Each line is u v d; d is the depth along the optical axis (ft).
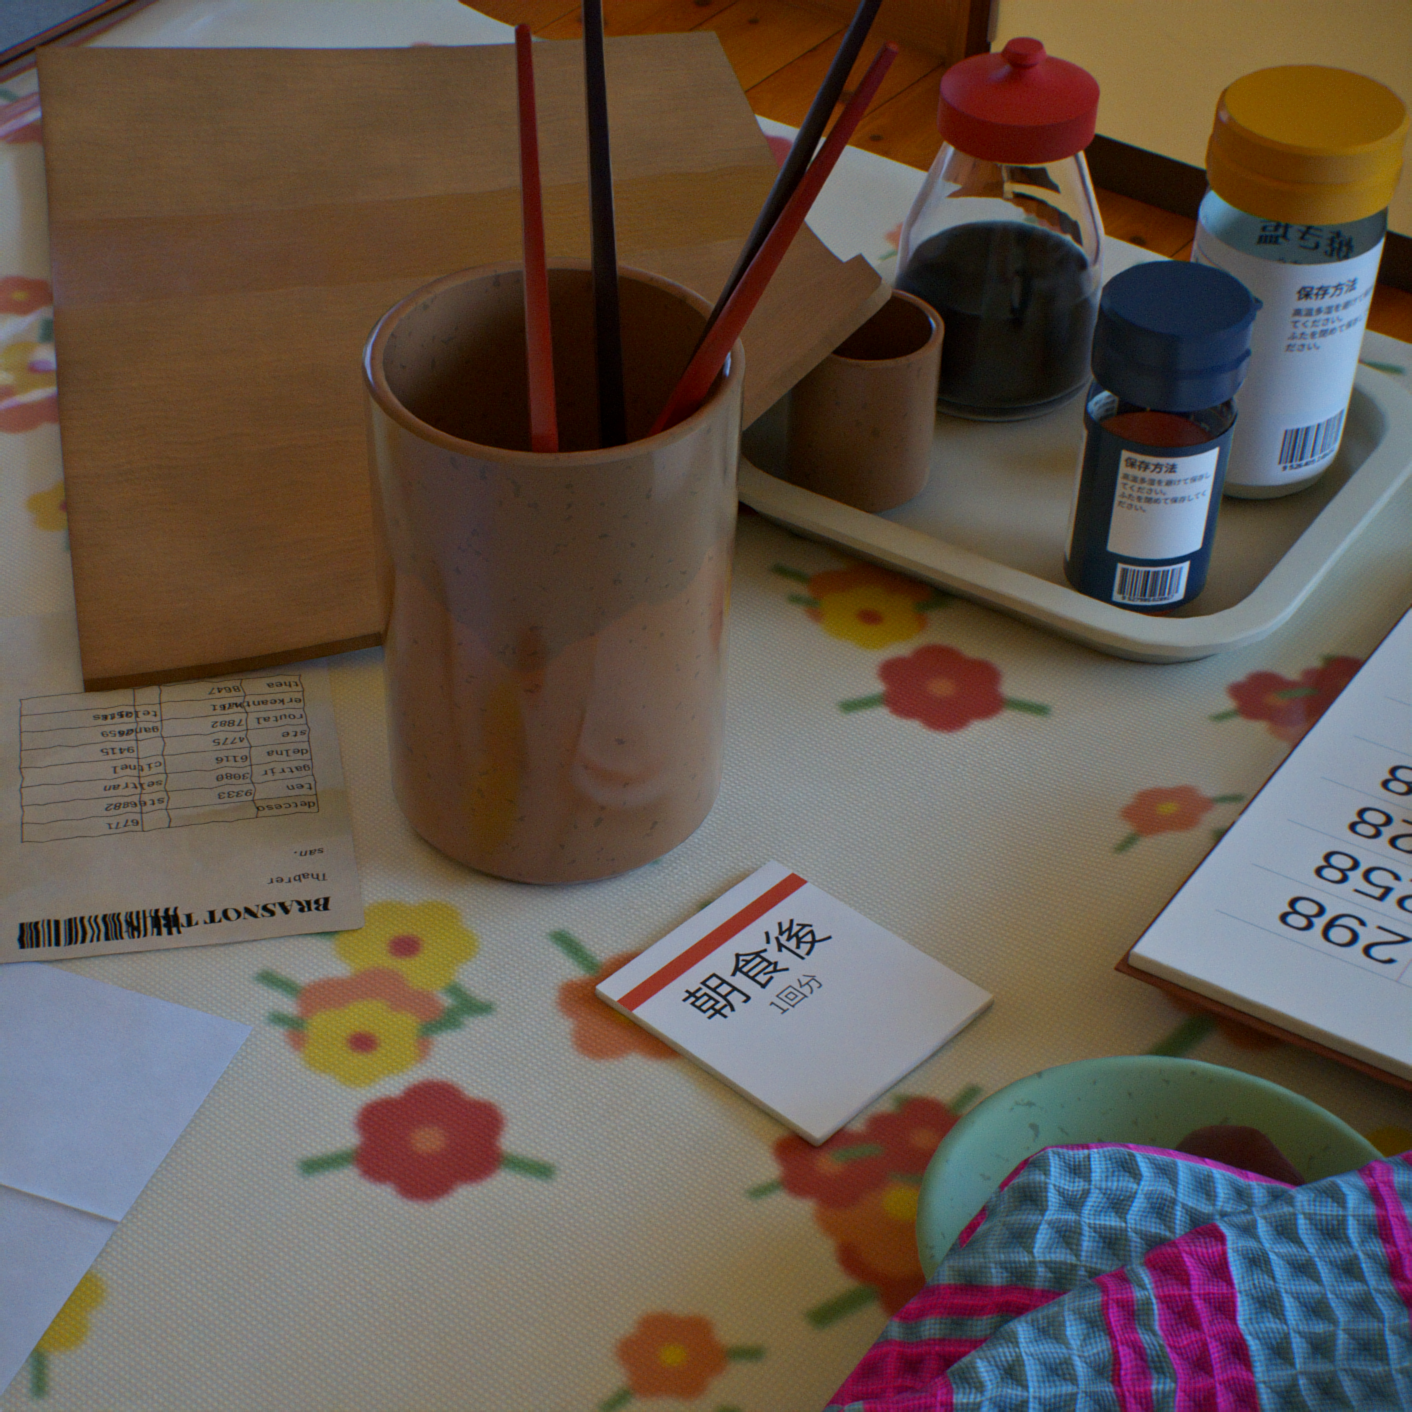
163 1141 1.940
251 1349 1.811
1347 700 2.221
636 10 8.411
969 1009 2.020
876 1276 1.851
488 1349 1.811
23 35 8.280
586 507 1.892
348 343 2.692
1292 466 2.458
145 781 2.228
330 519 2.470
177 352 2.678
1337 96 2.325
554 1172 1.920
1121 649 2.323
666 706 2.041
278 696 2.309
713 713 2.106
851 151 2.998
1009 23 7.271
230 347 2.686
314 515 2.476
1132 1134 1.890
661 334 2.060
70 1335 1.819
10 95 3.038
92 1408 1.776
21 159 2.935
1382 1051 1.892
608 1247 1.871
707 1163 1.926
